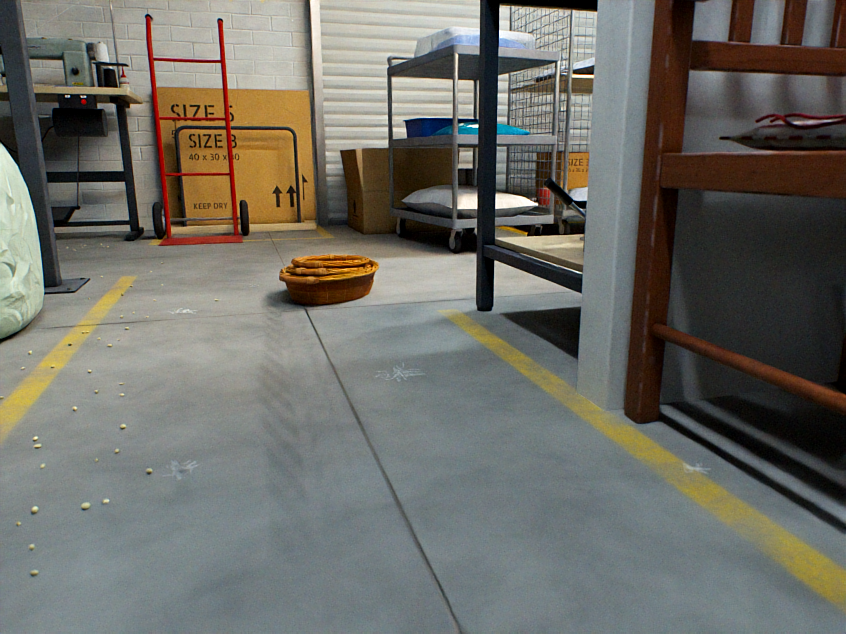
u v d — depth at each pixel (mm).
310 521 767
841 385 1192
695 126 1020
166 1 3694
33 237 1660
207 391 1197
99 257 2844
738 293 1122
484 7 1623
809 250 1146
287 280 1854
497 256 1673
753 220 1095
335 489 841
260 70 3921
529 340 1525
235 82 3897
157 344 1503
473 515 778
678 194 1040
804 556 696
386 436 1001
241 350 1453
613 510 788
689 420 1057
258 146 3822
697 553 702
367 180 3593
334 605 622
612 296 1050
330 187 4134
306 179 4060
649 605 621
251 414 1089
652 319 1001
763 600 627
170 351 1448
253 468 899
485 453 942
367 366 1338
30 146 2036
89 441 987
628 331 1074
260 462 916
